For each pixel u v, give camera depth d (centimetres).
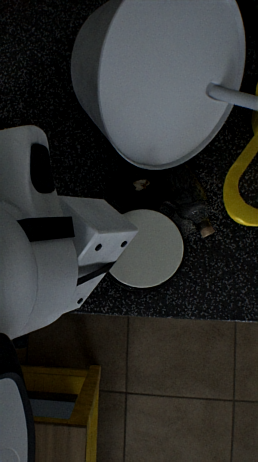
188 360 137.7
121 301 53.4
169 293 52.6
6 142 25.9
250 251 51.6
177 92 44.5
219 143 53.0
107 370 141.1
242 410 134.2
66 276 25.4
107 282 53.8
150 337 139.9
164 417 137.5
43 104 56.7
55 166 55.8
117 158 54.7
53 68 56.8
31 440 20.5
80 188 55.1
